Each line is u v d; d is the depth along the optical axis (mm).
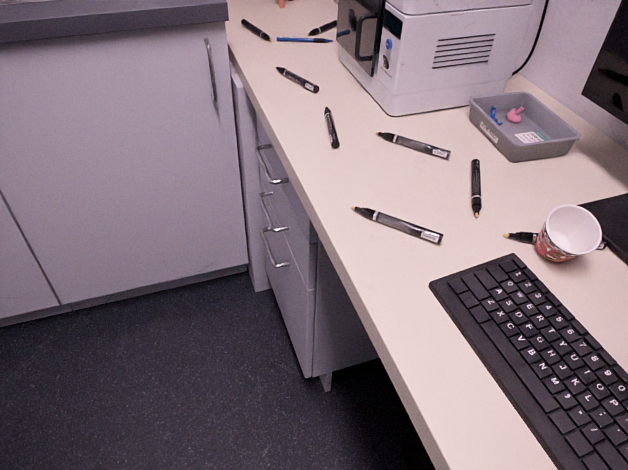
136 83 1031
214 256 1455
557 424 465
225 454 1189
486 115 850
